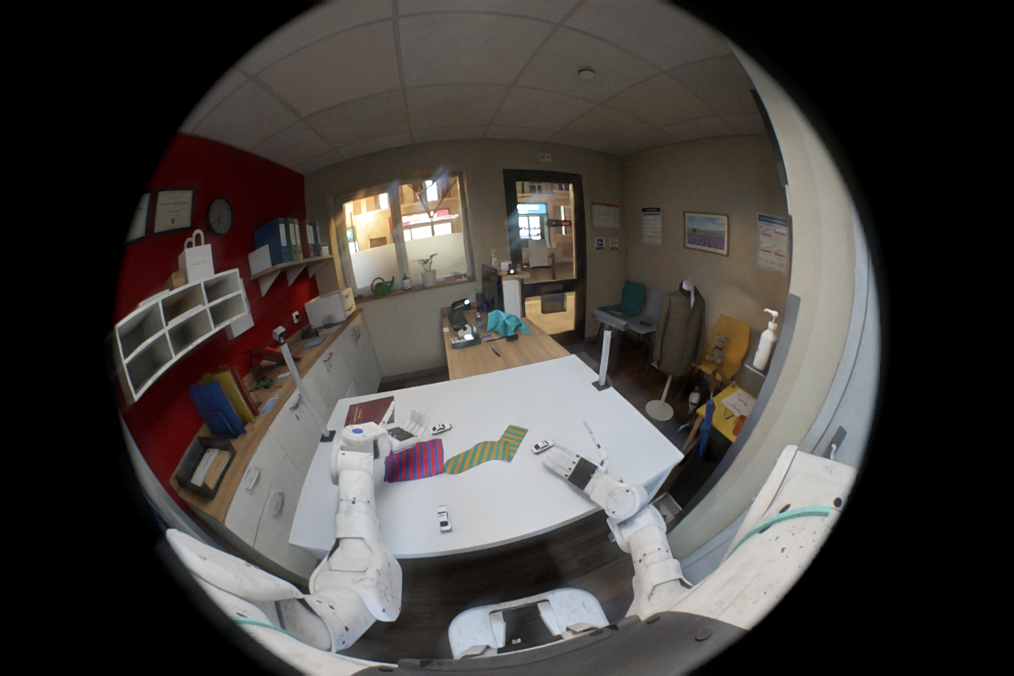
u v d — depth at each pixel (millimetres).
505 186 2048
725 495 440
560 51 501
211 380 465
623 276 2769
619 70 556
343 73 423
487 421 819
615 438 666
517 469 619
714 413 924
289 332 1404
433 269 2351
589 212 2338
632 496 362
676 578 164
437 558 873
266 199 966
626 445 631
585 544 880
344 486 339
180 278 255
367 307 2181
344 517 282
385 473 607
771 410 325
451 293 2353
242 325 813
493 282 1778
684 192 1513
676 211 1707
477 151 1834
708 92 372
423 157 1743
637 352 2627
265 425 604
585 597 430
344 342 1640
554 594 467
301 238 1305
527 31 364
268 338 1128
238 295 628
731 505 398
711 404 789
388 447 529
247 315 861
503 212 2152
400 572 252
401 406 926
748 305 1205
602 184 2227
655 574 193
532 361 1232
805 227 139
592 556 805
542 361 1222
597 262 2605
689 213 1556
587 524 989
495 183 2013
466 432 775
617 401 826
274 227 947
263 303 1088
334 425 810
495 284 1742
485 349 1412
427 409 902
